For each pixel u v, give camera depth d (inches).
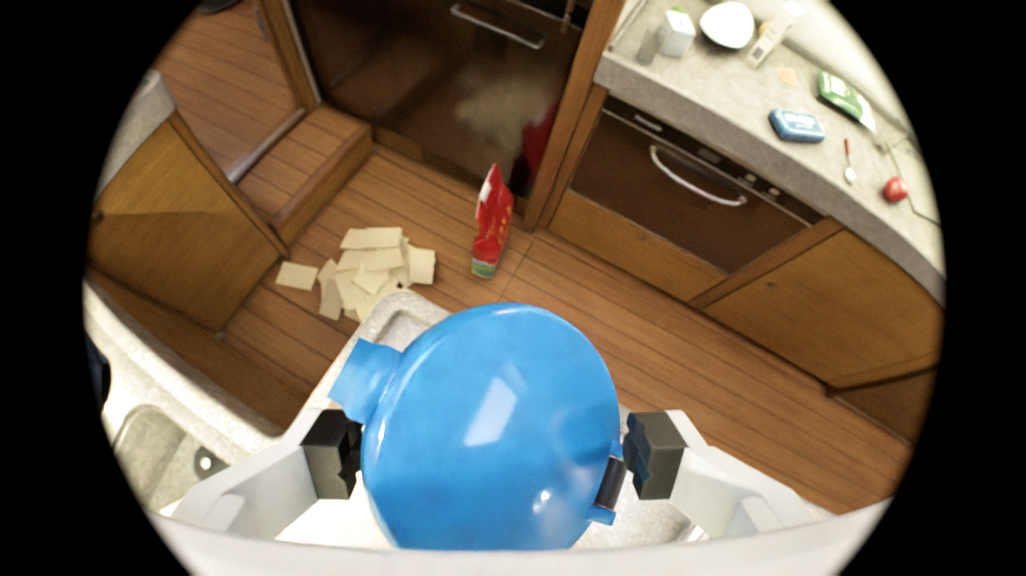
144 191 31.72
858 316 47.22
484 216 50.59
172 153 32.85
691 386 63.35
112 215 29.07
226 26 69.47
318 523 19.04
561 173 53.34
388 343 23.17
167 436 23.08
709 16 40.90
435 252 65.34
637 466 3.71
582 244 65.67
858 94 40.54
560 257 68.63
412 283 61.86
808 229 40.80
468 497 3.14
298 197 57.54
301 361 55.61
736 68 39.66
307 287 59.41
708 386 63.80
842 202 35.13
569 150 49.00
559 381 3.75
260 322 56.65
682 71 37.53
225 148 58.48
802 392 66.09
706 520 3.23
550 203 60.24
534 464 3.45
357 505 19.71
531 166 55.02
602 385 4.15
